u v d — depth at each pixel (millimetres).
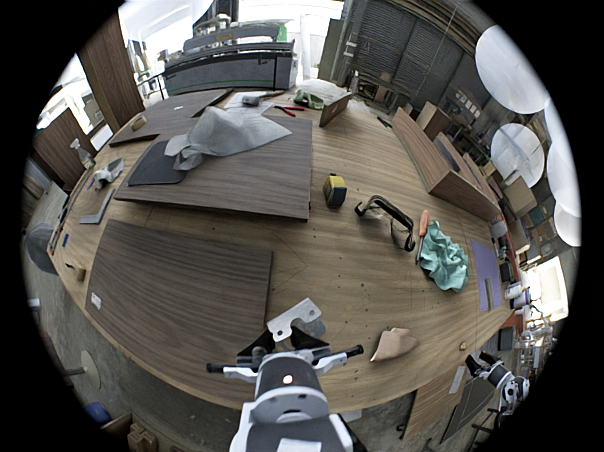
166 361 169
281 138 414
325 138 568
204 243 304
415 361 239
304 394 67
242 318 251
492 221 596
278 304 289
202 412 433
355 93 3220
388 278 341
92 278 175
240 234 345
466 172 543
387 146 636
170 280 254
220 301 258
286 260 333
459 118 2781
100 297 166
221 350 214
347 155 533
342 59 2883
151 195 277
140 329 182
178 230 324
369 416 534
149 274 246
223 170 333
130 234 272
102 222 272
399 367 235
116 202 318
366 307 304
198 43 1438
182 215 343
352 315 294
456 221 493
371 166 527
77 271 143
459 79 1706
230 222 354
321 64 3182
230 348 220
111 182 350
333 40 2369
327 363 121
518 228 1277
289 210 305
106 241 239
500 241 511
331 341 265
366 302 310
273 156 372
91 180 329
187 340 207
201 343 212
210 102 609
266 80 2432
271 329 203
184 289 253
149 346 171
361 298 313
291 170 356
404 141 671
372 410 564
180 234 320
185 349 197
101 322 136
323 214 398
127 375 346
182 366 176
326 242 364
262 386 77
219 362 201
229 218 359
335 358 128
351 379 224
